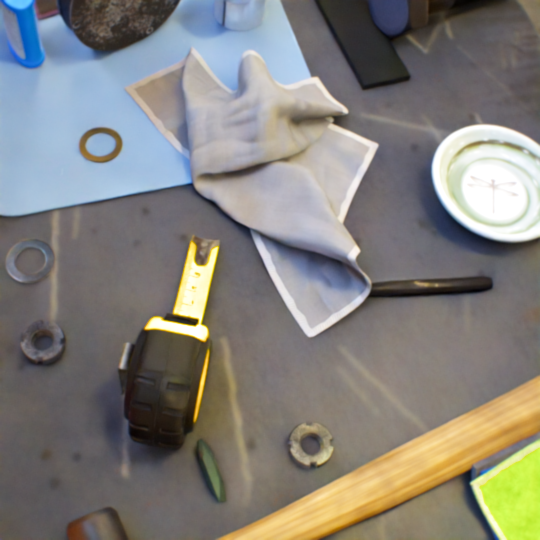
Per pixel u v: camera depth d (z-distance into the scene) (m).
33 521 0.432
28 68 0.580
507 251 0.543
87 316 0.493
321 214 0.505
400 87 0.605
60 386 0.471
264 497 0.451
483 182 0.558
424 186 0.563
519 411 0.461
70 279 0.504
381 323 0.509
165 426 0.410
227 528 0.440
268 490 0.453
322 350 0.497
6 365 0.473
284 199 0.530
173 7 0.594
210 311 0.502
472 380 0.496
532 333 0.515
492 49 0.634
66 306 0.495
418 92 0.604
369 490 0.434
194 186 0.538
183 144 0.556
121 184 0.538
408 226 0.545
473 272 0.533
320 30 0.626
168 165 0.549
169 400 0.406
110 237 0.521
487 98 0.608
